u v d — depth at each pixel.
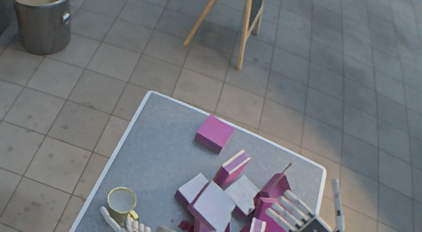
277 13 2.622
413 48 2.611
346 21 2.666
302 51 2.453
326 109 2.235
